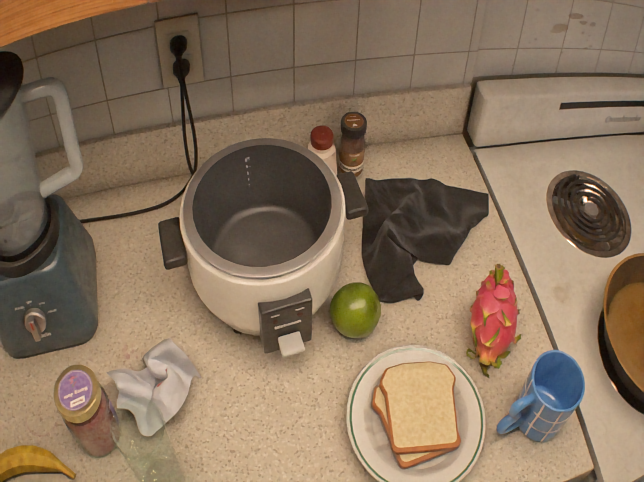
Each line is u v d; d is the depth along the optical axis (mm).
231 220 926
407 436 765
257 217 935
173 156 1021
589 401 831
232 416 810
